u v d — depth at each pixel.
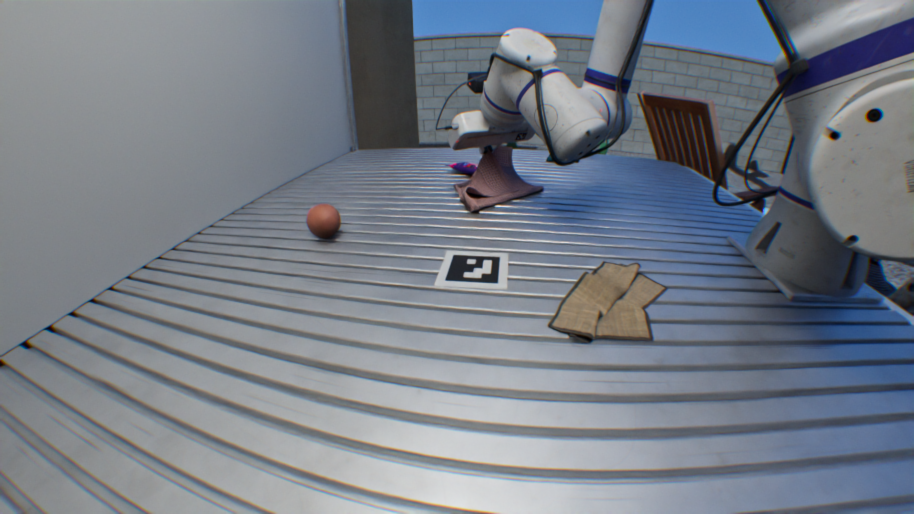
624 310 0.346
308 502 0.176
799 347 0.271
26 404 0.197
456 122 0.627
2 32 0.216
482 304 0.378
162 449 0.190
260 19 0.656
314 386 0.268
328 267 0.455
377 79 1.696
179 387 0.260
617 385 0.264
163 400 0.232
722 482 0.172
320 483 0.199
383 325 0.357
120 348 0.282
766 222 0.418
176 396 0.238
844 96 0.177
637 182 0.823
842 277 0.314
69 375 0.237
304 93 0.903
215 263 0.468
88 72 0.323
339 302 0.382
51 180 0.299
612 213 0.622
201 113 0.553
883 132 0.160
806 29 0.193
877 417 0.185
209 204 0.610
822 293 0.333
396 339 0.327
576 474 0.201
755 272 0.412
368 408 0.258
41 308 0.293
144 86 0.417
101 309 0.344
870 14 0.144
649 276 0.417
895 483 0.137
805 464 0.173
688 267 0.434
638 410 0.238
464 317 0.358
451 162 0.996
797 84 0.216
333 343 0.321
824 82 0.189
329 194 0.757
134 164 0.425
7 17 0.217
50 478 0.149
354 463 0.206
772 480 0.164
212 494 0.177
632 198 0.705
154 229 0.479
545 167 0.933
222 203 0.649
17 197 0.261
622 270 0.426
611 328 0.330
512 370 0.289
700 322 0.333
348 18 1.298
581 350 0.306
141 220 0.450
